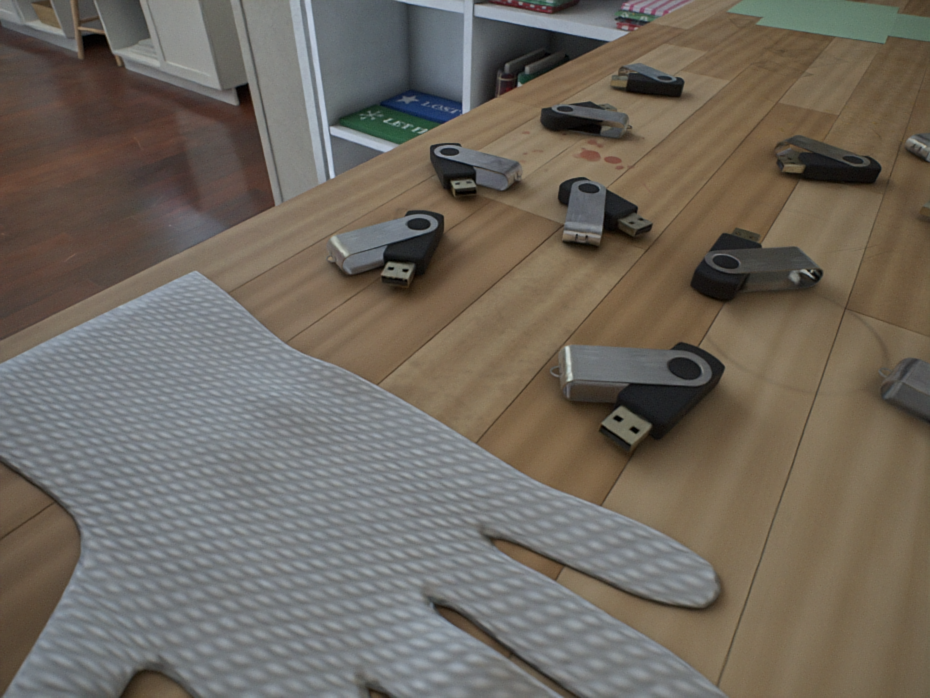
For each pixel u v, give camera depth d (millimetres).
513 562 153
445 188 310
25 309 1650
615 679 132
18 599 143
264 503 162
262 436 179
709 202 310
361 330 224
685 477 176
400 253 247
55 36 3540
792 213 303
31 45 3562
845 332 230
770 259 249
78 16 3258
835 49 548
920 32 604
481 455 179
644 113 408
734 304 242
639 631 141
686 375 194
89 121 2689
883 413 198
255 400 189
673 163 346
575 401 198
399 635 137
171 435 179
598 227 266
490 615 142
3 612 141
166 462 171
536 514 163
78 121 2686
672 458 181
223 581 145
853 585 152
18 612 141
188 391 194
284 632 137
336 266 256
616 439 180
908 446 187
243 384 195
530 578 149
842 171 327
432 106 1598
